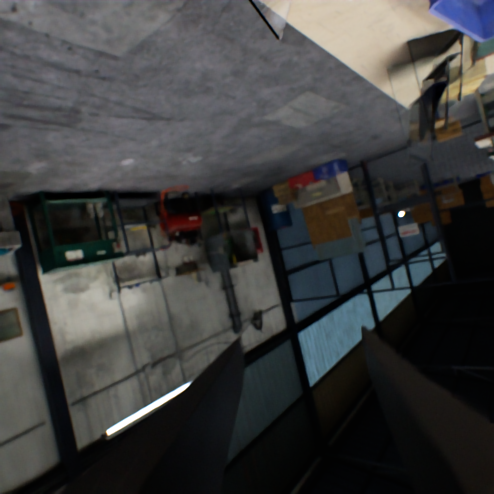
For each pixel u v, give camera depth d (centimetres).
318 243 732.3
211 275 629.3
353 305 1057.5
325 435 805.8
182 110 273.0
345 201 673.8
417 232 609.1
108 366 453.8
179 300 563.7
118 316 478.4
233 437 589.5
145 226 513.4
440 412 8.3
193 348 565.8
